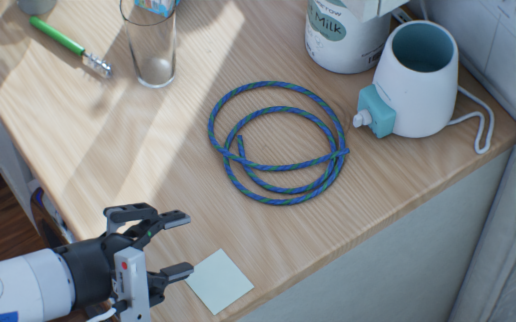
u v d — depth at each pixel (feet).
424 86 4.792
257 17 5.483
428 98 4.857
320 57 5.263
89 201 4.926
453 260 6.154
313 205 4.923
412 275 5.887
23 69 5.311
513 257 5.839
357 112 5.187
